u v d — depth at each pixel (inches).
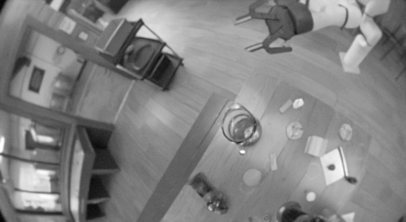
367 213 20.39
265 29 60.49
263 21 61.84
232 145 26.53
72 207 57.96
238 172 24.90
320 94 45.36
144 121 76.65
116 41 40.52
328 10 6.98
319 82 46.25
